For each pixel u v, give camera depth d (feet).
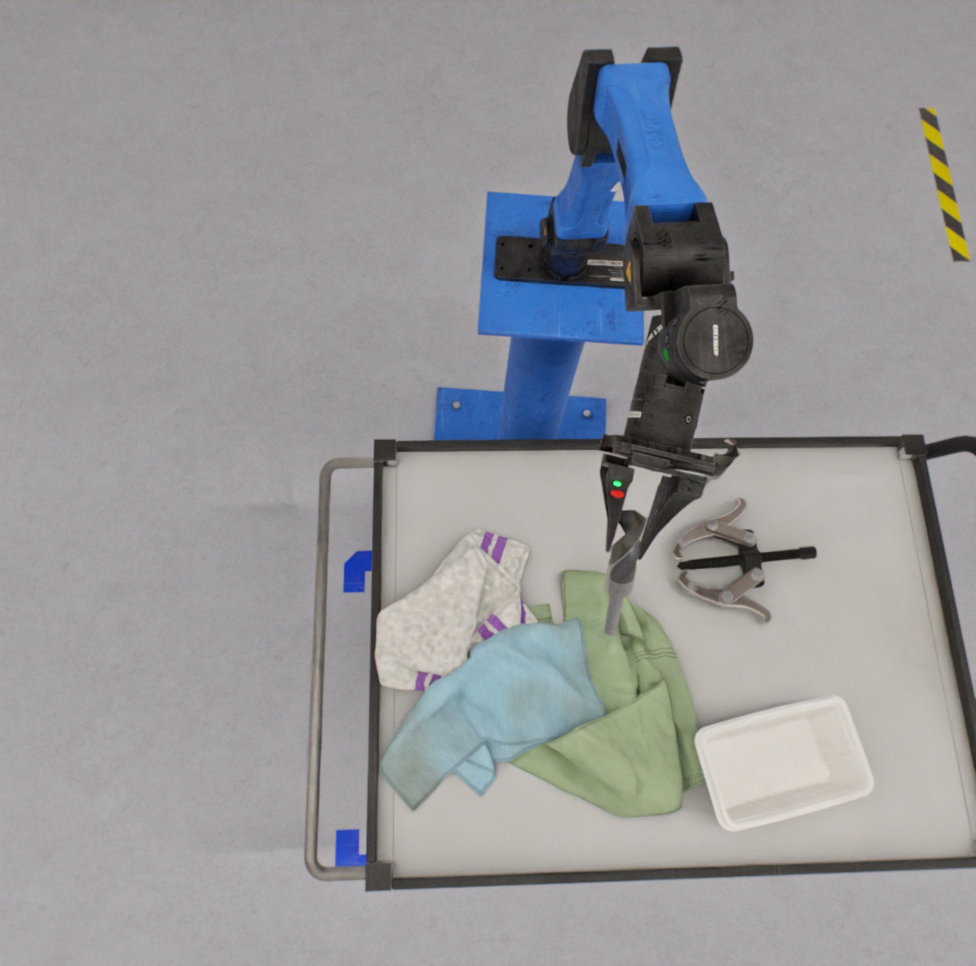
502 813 3.389
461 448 3.838
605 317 4.048
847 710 3.330
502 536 3.761
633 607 3.640
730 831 3.407
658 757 3.384
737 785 3.462
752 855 3.381
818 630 3.690
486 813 3.386
